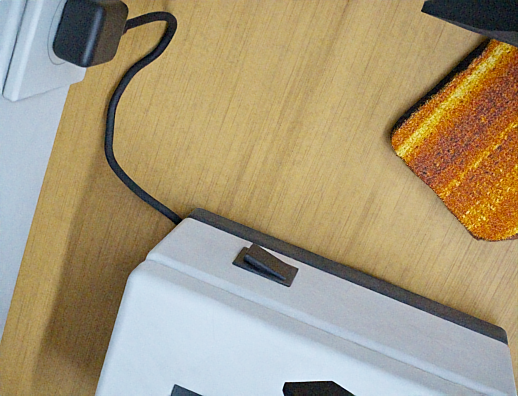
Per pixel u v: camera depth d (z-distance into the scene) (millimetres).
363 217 524
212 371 426
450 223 513
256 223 542
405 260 527
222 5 504
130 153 547
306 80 506
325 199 526
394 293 509
